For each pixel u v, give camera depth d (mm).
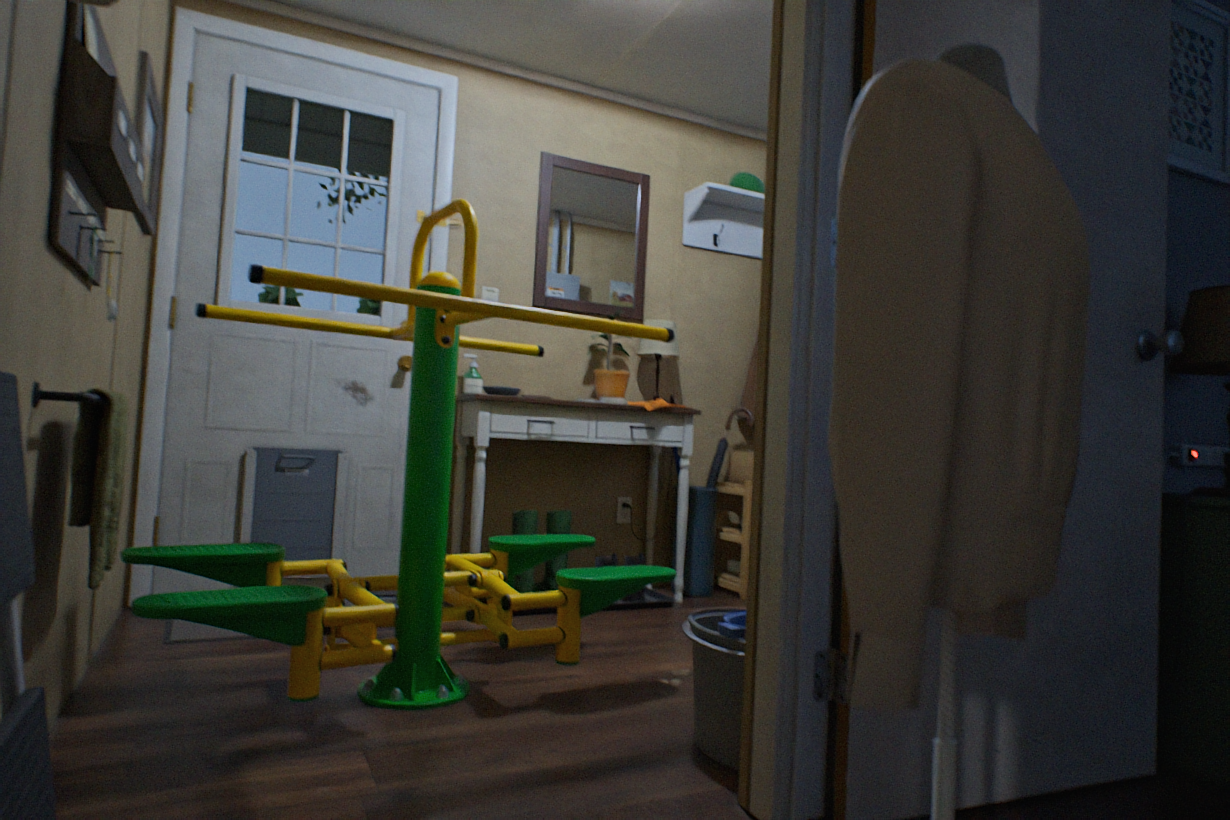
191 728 1694
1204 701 1696
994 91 578
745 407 3666
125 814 1315
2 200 1048
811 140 1422
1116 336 1668
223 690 1943
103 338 1935
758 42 3057
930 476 503
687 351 3708
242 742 1634
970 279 531
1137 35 1717
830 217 1424
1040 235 531
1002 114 537
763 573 1423
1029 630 1549
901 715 1420
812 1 1431
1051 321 539
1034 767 1546
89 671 2035
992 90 571
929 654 1449
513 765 1589
